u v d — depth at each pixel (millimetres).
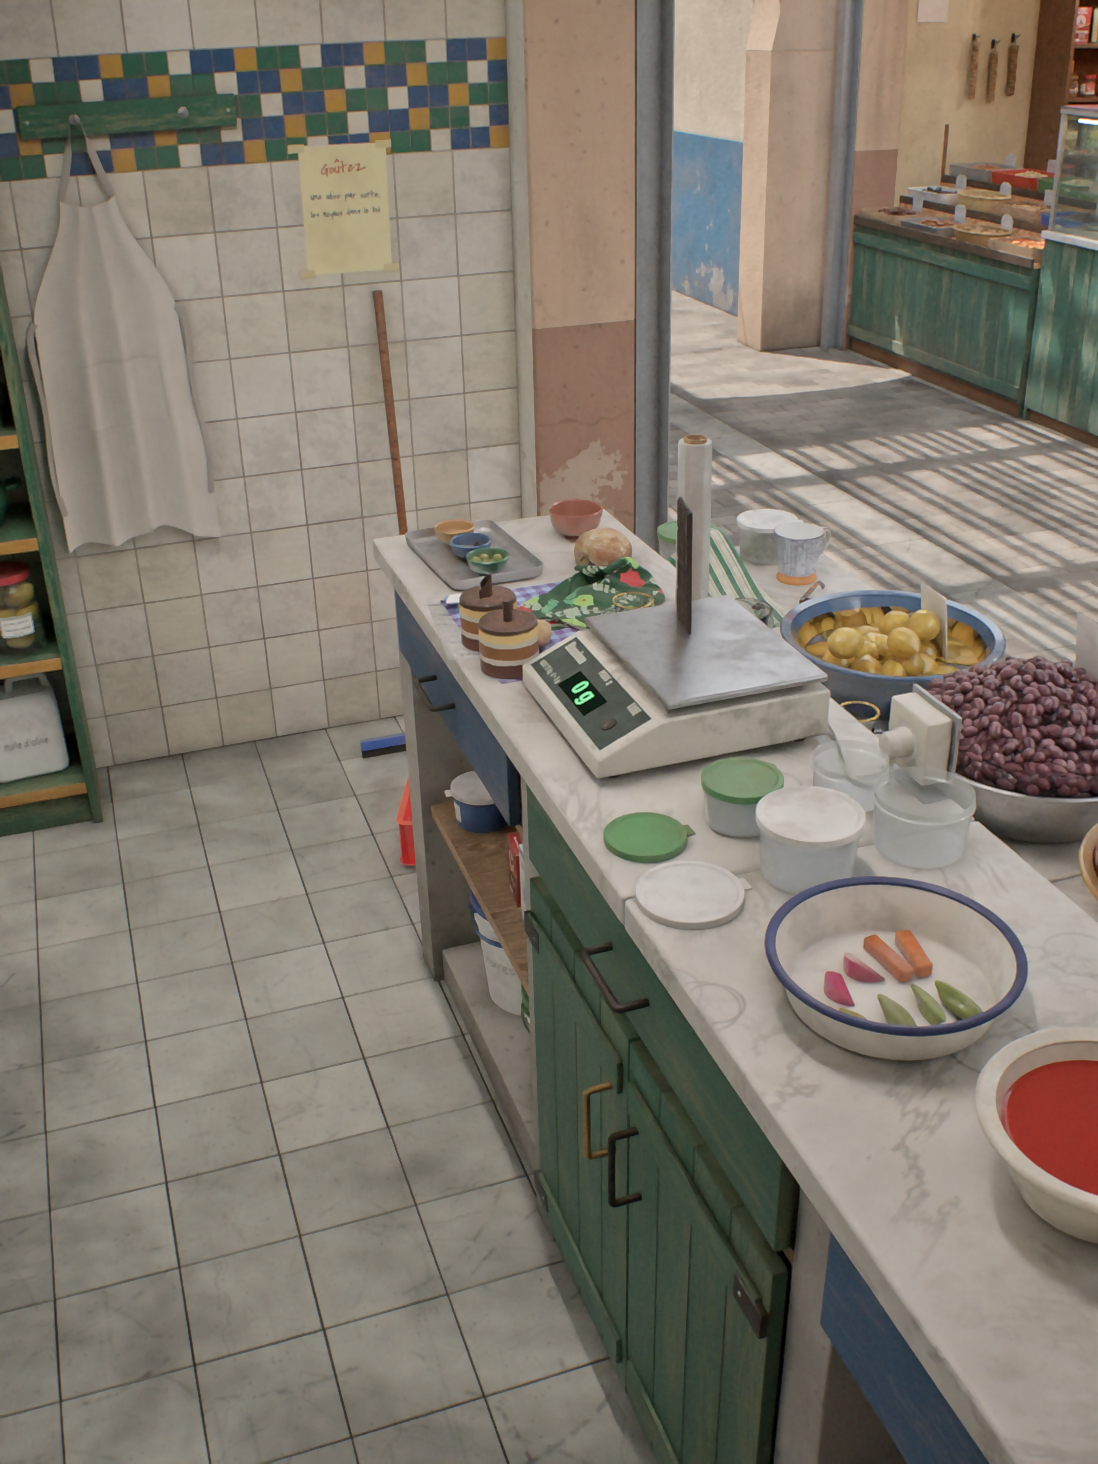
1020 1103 1137
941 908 1413
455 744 2669
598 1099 1794
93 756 3683
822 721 1797
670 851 1579
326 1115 2558
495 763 2003
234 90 3136
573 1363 2073
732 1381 1481
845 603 2317
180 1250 2280
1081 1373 973
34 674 3405
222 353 3385
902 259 7262
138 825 3484
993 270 6544
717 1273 1468
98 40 3000
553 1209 2112
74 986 2911
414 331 3519
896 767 1749
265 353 3420
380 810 3523
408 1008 2828
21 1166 2452
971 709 1814
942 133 7723
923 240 7023
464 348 3581
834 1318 1195
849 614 2319
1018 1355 989
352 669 3871
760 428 6531
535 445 3621
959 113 7703
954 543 5130
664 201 3486
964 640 2240
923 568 4921
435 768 2678
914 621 2163
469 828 2612
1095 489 5654
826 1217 1147
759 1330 1350
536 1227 2311
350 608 3791
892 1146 1178
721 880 1528
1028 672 1815
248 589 3671
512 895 2430
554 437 3614
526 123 3256
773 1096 1237
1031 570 4876
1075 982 1366
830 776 1739
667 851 1579
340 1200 2373
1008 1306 1027
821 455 6130
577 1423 1982
